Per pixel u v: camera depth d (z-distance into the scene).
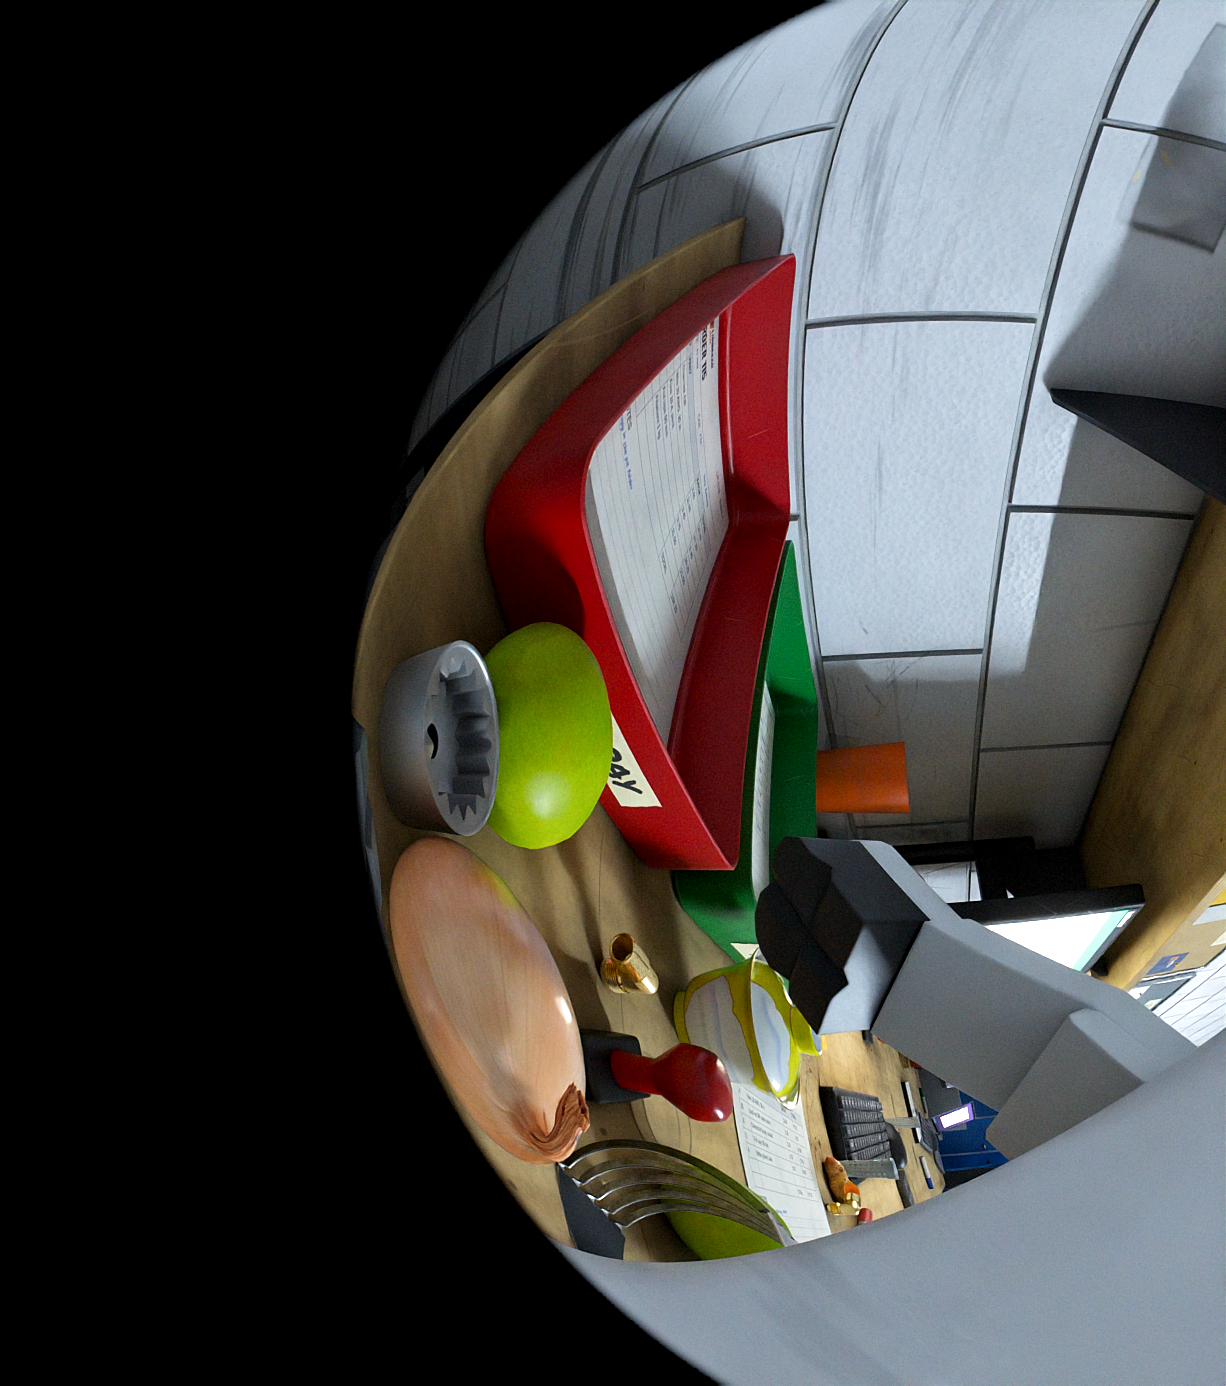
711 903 0.310
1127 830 0.935
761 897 0.066
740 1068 0.246
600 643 0.152
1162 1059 0.059
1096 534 0.652
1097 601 0.730
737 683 0.364
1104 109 0.287
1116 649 0.804
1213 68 0.249
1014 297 0.422
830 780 0.672
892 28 0.137
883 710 0.783
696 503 0.343
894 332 0.416
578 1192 0.068
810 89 0.174
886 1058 1.391
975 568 0.647
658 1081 0.146
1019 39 0.196
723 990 0.262
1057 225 0.374
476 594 0.099
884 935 0.060
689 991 0.260
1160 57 0.235
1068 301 0.437
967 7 0.138
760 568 0.431
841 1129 0.554
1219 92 0.274
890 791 0.693
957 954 0.064
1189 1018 3.484
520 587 0.118
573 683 0.120
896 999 0.064
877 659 0.711
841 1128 0.556
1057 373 0.492
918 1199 1.136
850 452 0.496
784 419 0.403
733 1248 0.126
